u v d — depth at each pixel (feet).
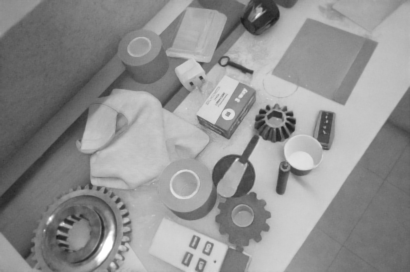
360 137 2.060
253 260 1.857
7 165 2.329
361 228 4.122
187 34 2.506
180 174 1.918
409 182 4.265
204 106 2.152
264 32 2.416
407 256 3.928
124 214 2.017
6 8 0.939
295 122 2.136
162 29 2.644
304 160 2.027
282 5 2.539
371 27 2.379
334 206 4.272
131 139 2.176
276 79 2.312
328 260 4.027
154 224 2.016
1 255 2.069
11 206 2.192
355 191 4.312
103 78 2.525
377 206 4.201
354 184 4.350
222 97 2.161
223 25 2.531
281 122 2.175
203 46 2.443
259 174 2.053
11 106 2.136
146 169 2.033
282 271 1.815
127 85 2.462
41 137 2.385
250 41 2.476
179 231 1.900
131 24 2.570
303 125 2.145
